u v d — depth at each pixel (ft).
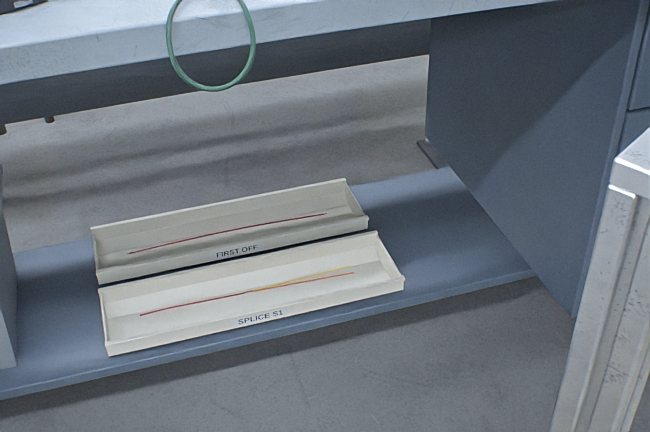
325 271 4.683
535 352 5.016
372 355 5.037
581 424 1.651
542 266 3.598
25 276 4.727
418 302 4.538
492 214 4.003
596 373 1.554
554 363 4.935
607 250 1.372
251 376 4.919
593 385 1.575
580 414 1.631
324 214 5.135
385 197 5.292
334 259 4.712
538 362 4.947
